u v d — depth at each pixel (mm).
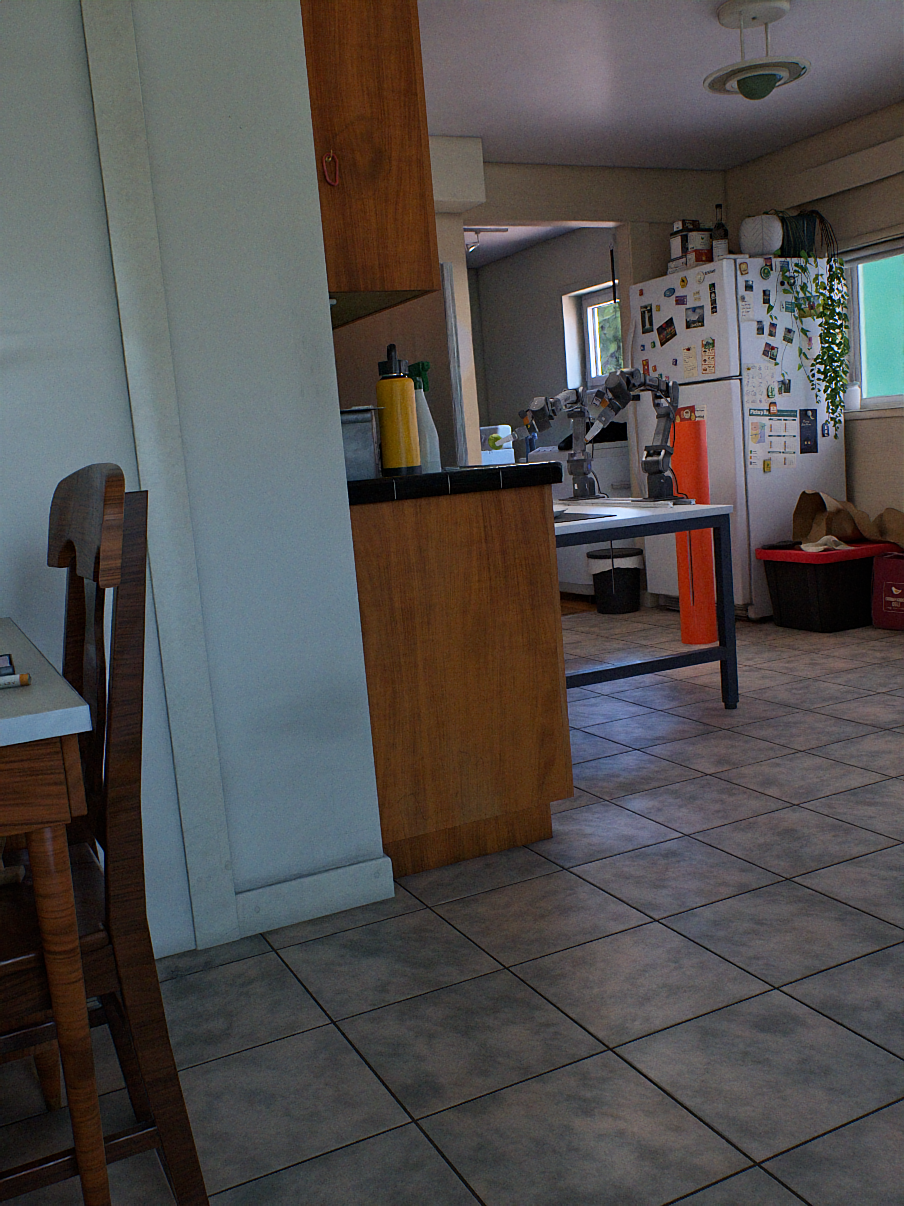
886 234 5280
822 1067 1698
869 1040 1764
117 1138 1334
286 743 2362
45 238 2066
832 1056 1725
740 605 5429
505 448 7807
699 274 5337
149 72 2126
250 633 2307
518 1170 1519
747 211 6100
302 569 2344
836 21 4007
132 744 1297
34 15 2026
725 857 2554
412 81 2442
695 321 5418
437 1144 1592
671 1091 1669
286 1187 1525
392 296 2572
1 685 1305
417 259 2483
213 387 2230
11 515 2081
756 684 4207
